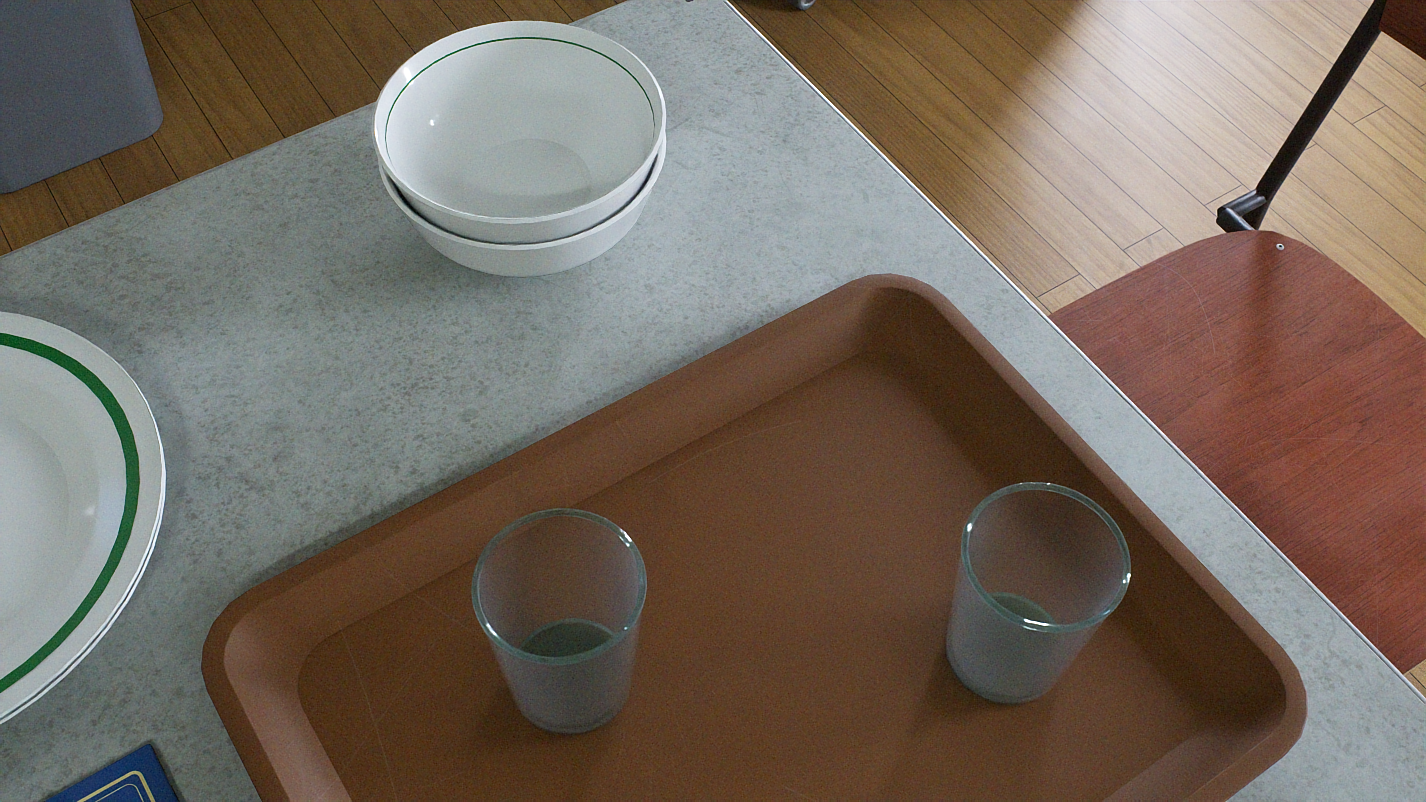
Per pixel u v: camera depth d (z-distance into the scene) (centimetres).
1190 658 68.0
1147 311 119.3
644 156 79.7
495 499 70.8
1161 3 213.0
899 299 78.8
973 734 65.5
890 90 199.8
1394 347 117.8
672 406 74.4
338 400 75.9
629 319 79.7
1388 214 188.9
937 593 69.8
